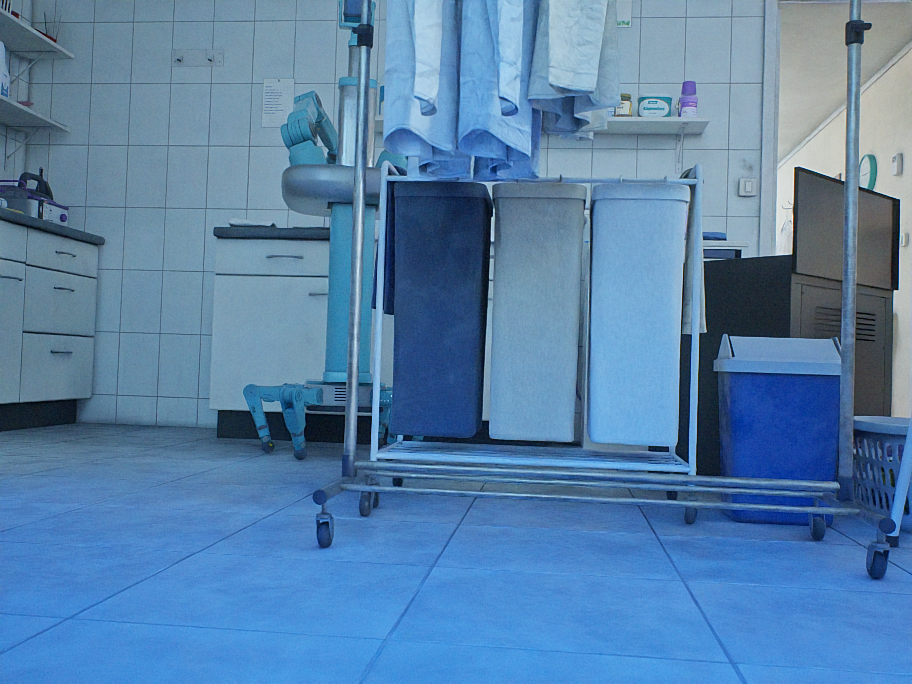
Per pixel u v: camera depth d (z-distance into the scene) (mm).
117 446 3324
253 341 3742
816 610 1321
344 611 1233
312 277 3728
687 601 1348
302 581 1391
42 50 4285
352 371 1819
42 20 4471
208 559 1519
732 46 4104
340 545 1673
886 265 2872
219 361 3755
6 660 993
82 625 1130
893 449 2036
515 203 2113
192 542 1654
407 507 2139
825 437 2052
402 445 2384
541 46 1671
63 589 1296
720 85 4104
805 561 1668
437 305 2131
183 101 4379
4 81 3940
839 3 4115
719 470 2639
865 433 2151
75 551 1547
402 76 1664
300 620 1183
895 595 1430
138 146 4396
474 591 1364
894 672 1053
